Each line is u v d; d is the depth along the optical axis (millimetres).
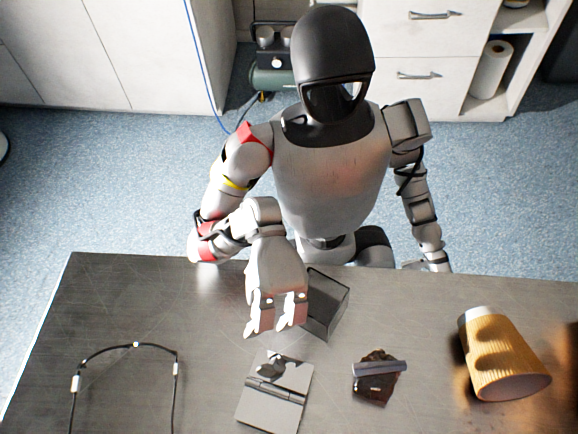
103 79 2177
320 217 932
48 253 2019
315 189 843
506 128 2242
